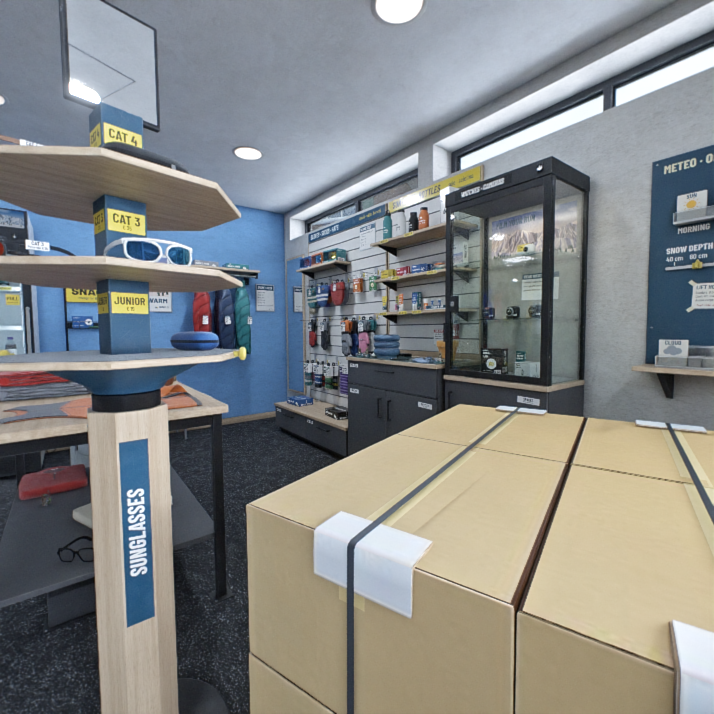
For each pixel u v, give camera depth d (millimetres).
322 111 2456
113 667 855
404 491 809
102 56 832
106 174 712
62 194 814
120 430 826
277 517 706
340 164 3250
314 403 3956
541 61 2010
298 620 688
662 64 1864
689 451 1060
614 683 414
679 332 1671
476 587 507
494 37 1841
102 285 850
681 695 376
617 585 513
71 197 833
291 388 4621
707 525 665
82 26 803
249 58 1971
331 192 3806
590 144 1932
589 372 1978
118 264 657
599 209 1911
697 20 1648
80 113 2459
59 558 1343
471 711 509
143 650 871
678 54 1799
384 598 570
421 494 794
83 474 2017
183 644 1298
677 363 1569
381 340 2639
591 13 1704
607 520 686
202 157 3099
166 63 2004
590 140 1931
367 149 2981
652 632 434
